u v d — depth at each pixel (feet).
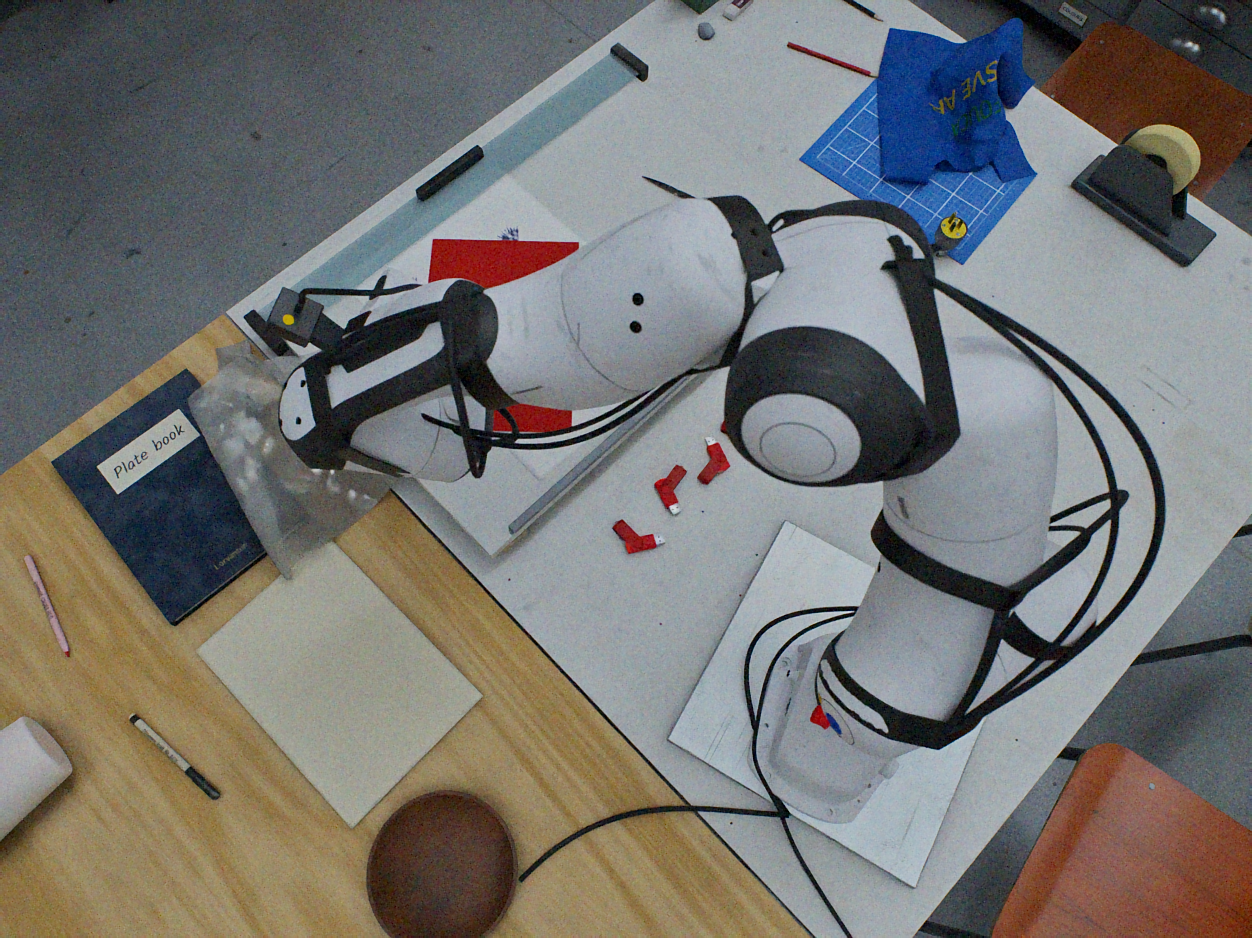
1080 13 7.337
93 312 6.754
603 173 4.117
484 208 4.037
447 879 3.041
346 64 7.666
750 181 4.111
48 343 6.654
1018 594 1.896
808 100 4.466
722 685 3.388
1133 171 4.031
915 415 1.556
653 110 4.255
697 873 3.180
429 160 7.308
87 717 3.348
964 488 1.721
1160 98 5.753
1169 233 4.118
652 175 4.117
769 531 3.646
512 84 7.609
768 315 1.628
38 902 3.121
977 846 3.224
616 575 3.571
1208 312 4.048
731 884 3.169
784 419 1.524
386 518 3.646
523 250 3.939
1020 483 1.708
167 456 3.676
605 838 3.218
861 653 2.190
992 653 1.982
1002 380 1.640
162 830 3.210
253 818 3.228
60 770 3.126
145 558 3.518
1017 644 2.177
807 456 1.552
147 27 7.790
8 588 3.522
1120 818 4.175
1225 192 7.290
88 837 3.198
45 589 3.522
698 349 1.773
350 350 2.171
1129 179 4.073
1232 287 4.098
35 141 7.328
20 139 7.334
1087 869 4.097
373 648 3.439
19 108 7.450
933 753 3.307
